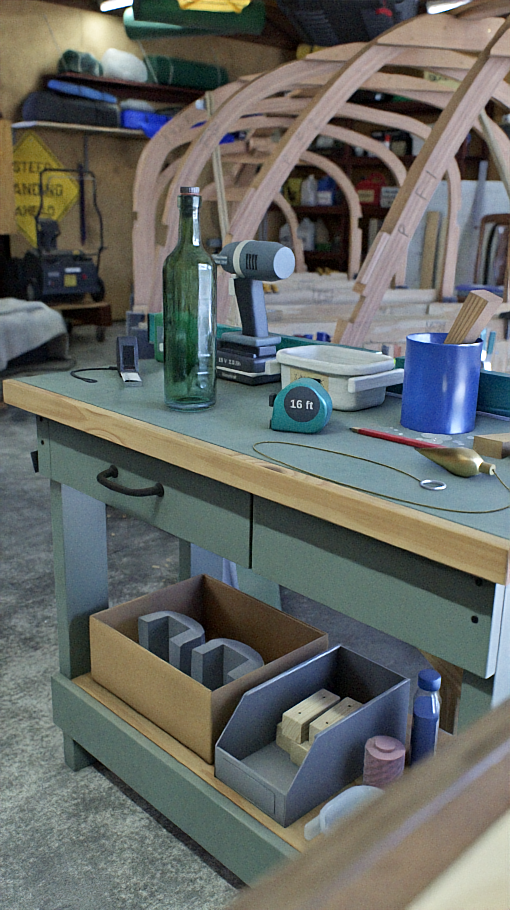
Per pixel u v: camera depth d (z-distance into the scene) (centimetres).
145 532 271.3
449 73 358.5
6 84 615.6
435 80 668.0
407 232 247.5
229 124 343.5
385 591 90.4
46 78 630.8
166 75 678.6
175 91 689.4
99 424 117.8
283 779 126.0
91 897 129.4
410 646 204.9
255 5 577.2
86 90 626.7
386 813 26.9
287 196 811.3
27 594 227.3
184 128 395.5
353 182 788.3
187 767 129.0
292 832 116.0
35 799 150.2
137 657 138.4
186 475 111.9
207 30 604.5
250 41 764.0
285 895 23.7
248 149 586.9
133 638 156.0
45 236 607.1
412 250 656.4
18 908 127.2
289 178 835.9
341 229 758.6
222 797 122.5
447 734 138.2
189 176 345.6
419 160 245.2
